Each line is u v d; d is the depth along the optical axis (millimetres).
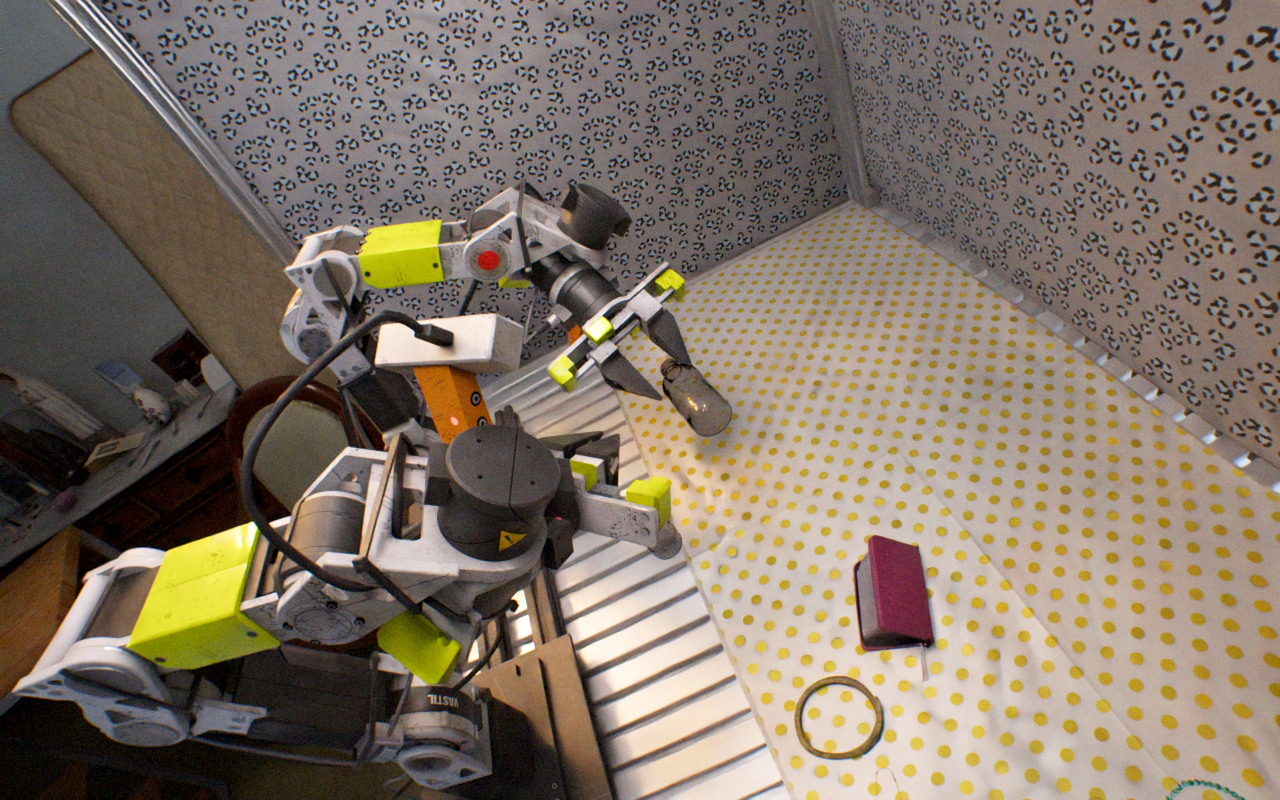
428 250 529
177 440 1778
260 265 1722
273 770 1682
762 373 813
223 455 1866
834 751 467
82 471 1912
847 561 586
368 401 617
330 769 1619
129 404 2097
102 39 555
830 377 762
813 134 936
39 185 1584
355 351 580
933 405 672
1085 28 443
